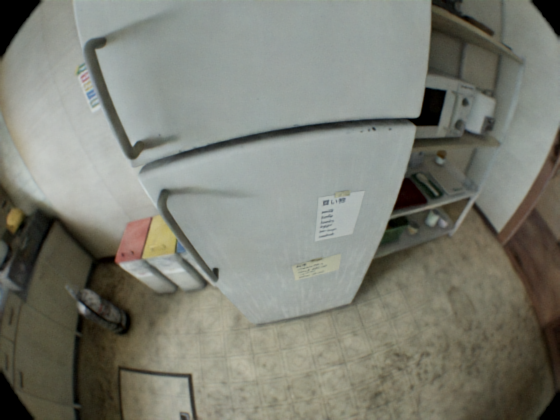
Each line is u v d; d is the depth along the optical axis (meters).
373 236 0.578
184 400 0.744
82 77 0.496
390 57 0.235
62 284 0.890
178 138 0.279
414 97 0.288
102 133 0.734
